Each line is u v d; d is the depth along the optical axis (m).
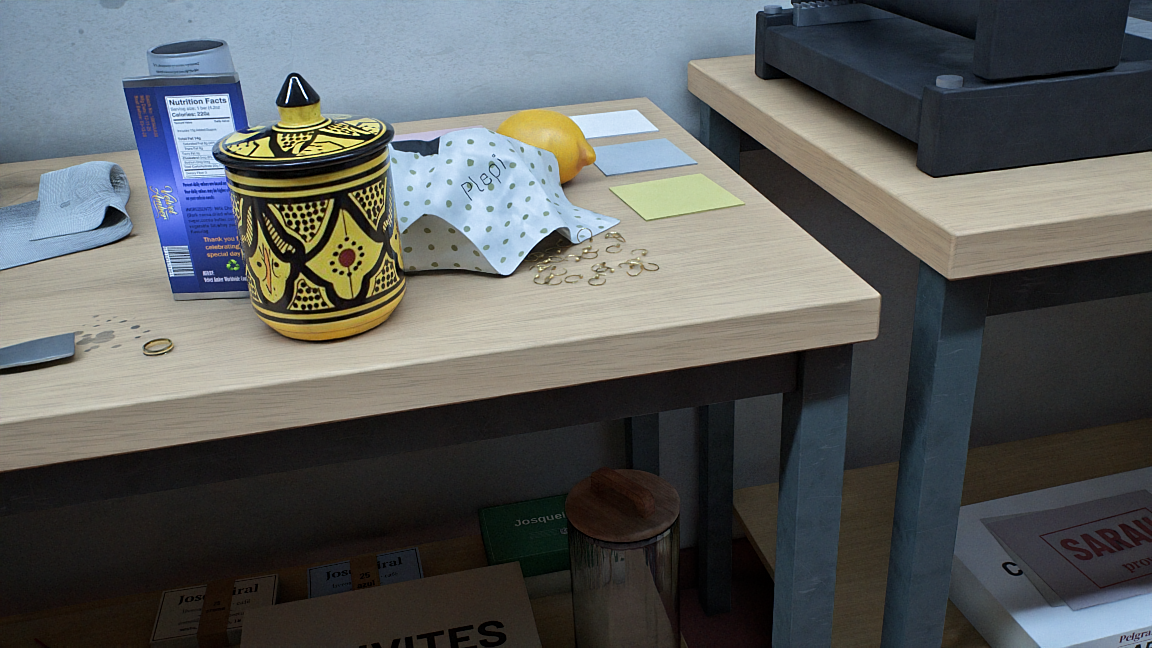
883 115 0.916
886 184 0.845
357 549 1.514
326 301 0.702
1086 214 0.768
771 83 1.164
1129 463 1.577
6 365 0.700
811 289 0.766
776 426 1.585
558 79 1.288
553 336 0.717
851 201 0.899
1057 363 1.653
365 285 0.710
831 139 0.963
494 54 1.258
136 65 1.177
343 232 0.687
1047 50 0.825
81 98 1.179
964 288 0.792
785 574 0.897
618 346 0.725
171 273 0.792
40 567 1.415
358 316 0.715
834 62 0.995
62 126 1.187
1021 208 0.782
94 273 0.861
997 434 1.688
